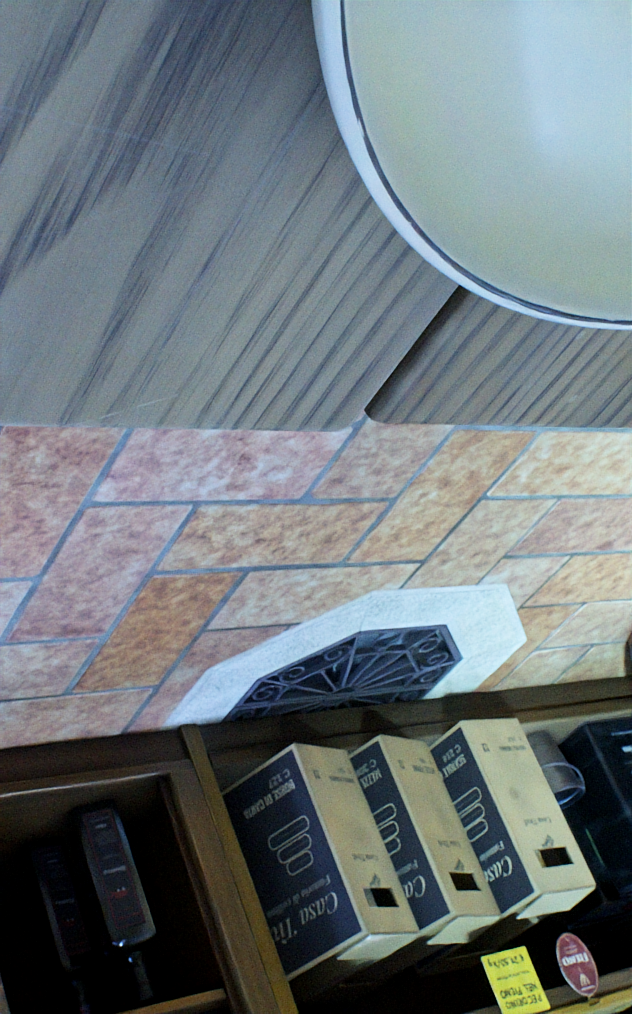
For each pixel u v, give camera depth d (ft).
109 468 5.518
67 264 0.725
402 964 8.321
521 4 0.641
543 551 7.573
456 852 8.060
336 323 0.848
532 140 0.707
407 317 0.868
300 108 0.694
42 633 6.382
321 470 6.095
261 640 7.243
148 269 0.750
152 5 0.614
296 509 6.280
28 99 0.632
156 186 0.703
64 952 7.364
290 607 7.053
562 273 0.767
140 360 0.810
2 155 0.652
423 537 6.941
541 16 0.653
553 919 10.592
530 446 6.580
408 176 0.652
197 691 7.476
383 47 0.595
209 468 5.759
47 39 0.609
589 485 7.121
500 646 8.467
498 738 8.562
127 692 7.185
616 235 0.781
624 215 0.777
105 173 0.684
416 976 9.751
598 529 7.591
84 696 7.050
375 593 7.269
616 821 9.108
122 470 5.550
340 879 7.461
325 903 7.485
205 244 0.750
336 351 0.871
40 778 7.211
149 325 0.788
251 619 7.008
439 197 0.680
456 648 8.253
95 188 0.689
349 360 0.884
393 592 7.335
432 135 0.657
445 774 8.529
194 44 0.639
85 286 0.743
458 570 7.393
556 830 8.370
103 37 0.619
